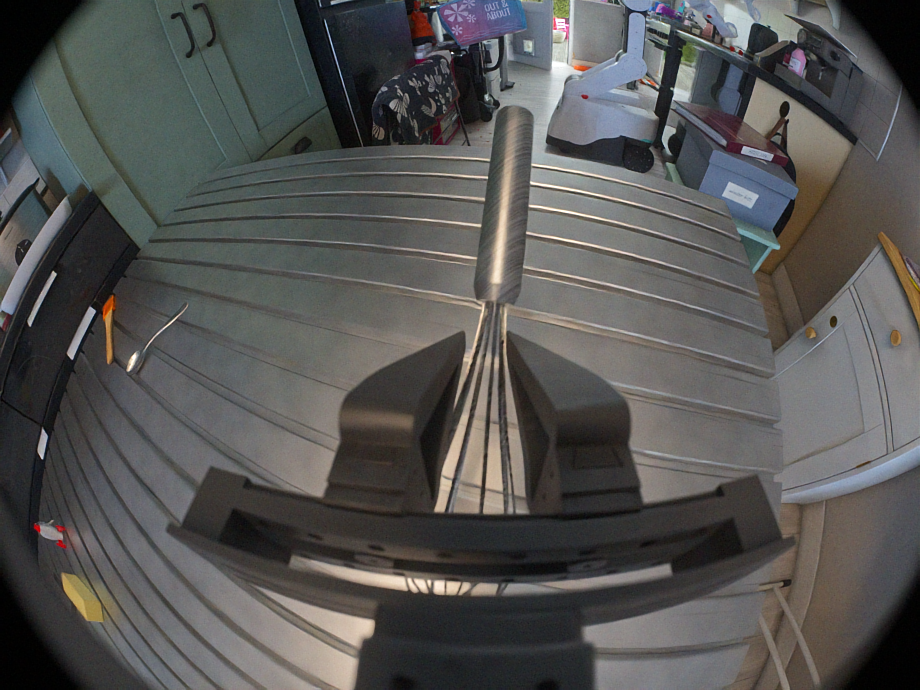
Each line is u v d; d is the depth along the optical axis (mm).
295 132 872
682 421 198
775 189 490
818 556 415
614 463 66
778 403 188
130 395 257
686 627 124
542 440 106
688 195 324
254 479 206
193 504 57
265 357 274
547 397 77
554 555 56
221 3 325
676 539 55
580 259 278
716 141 522
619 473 64
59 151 175
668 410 204
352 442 75
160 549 171
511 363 130
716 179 568
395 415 73
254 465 223
